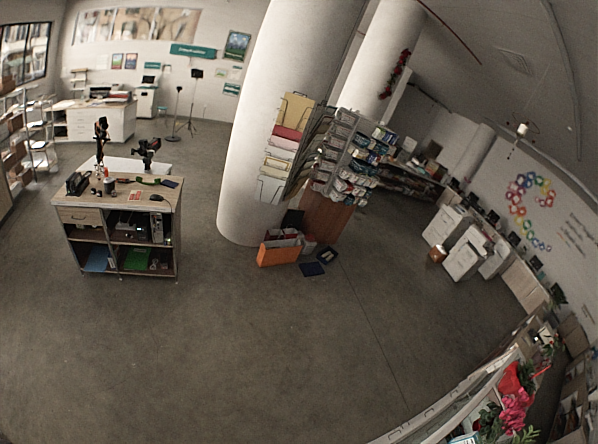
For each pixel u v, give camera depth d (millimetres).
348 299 2733
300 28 1354
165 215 1727
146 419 1102
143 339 1559
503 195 7340
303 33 1382
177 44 4304
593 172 2015
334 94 6681
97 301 1582
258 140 2014
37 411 605
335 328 2345
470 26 1811
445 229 4374
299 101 1690
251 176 2250
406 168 6160
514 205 6851
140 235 1595
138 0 2900
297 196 4304
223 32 4513
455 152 9629
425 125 10838
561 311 4437
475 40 2104
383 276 3318
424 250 4495
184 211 2936
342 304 2641
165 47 4282
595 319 2865
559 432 1162
